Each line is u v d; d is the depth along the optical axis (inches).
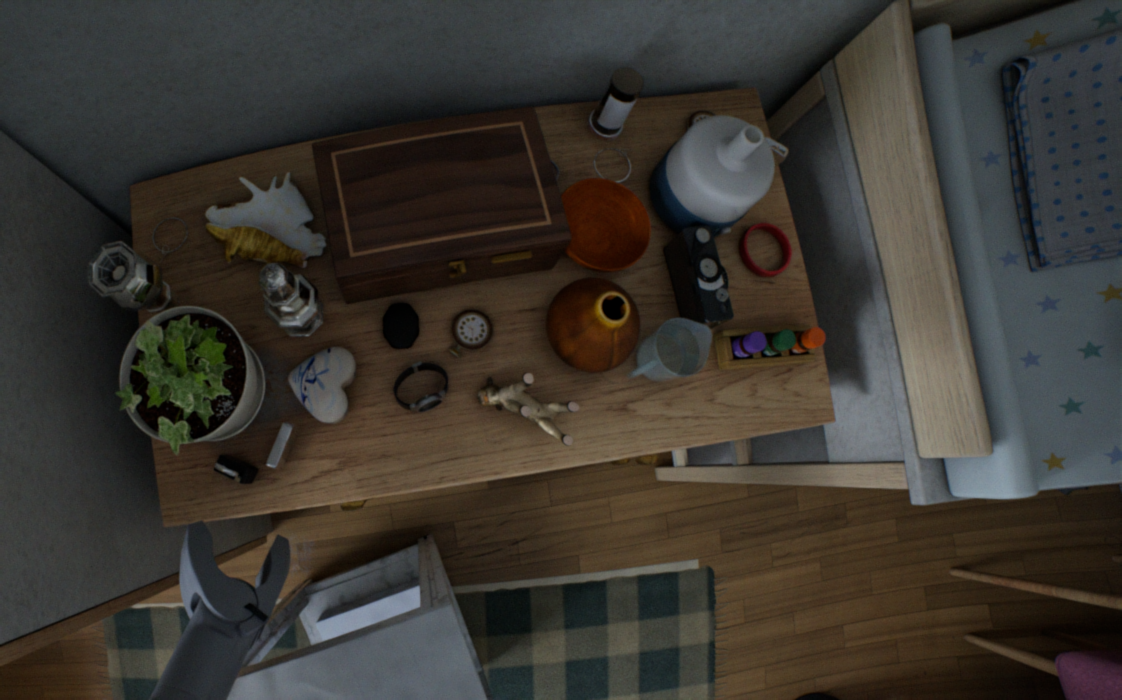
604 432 27.32
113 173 30.25
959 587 54.22
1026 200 22.69
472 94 27.83
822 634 55.99
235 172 29.76
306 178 29.30
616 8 21.62
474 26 22.48
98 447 29.70
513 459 27.81
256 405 29.06
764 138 22.15
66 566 25.07
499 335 28.01
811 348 24.12
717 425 26.61
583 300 23.86
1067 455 22.32
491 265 25.85
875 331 25.31
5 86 21.25
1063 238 22.28
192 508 29.58
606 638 58.95
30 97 22.32
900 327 23.59
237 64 23.28
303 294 26.06
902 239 22.73
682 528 58.44
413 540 61.82
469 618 60.78
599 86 27.48
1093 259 22.42
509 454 27.84
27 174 25.02
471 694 27.95
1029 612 53.41
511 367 27.91
